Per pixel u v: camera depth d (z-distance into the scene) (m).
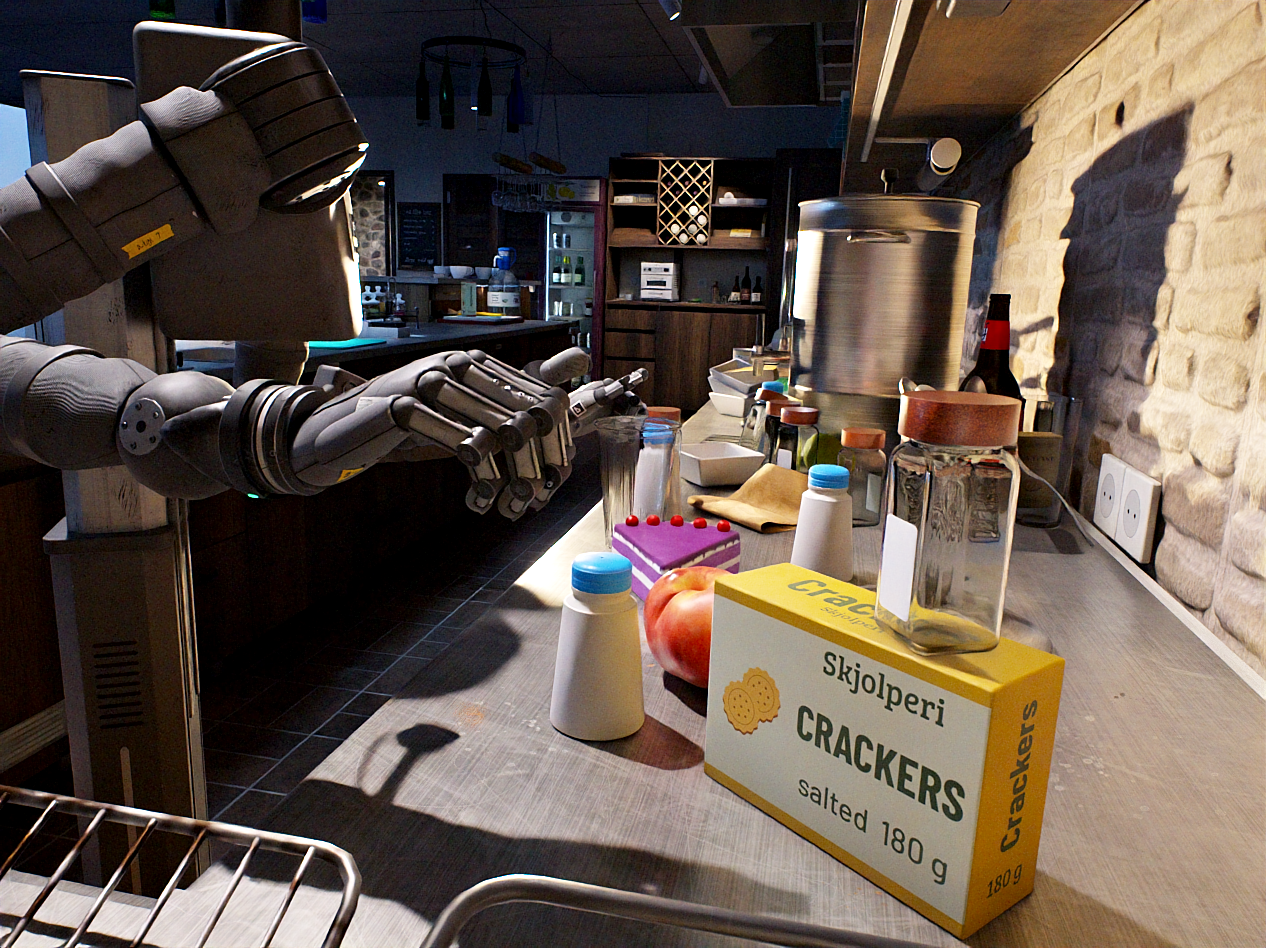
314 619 3.154
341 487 3.135
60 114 0.814
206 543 2.456
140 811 0.391
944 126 1.905
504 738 0.564
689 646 0.602
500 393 0.445
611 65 6.951
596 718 0.561
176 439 0.475
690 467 1.274
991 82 1.494
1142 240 1.023
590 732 0.562
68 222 0.638
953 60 1.360
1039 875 0.447
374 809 0.485
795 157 6.874
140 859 0.961
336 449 0.441
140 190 0.657
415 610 3.269
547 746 0.556
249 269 0.820
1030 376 1.511
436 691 0.625
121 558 0.894
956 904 0.400
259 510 2.680
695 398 7.922
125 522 0.901
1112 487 1.012
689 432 1.751
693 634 0.601
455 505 4.148
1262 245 0.733
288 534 2.838
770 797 0.487
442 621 3.172
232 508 2.554
